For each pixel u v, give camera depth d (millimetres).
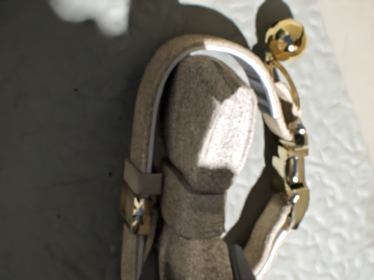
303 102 304
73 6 270
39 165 280
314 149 310
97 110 281
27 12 266
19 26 266
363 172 319
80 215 289
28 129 276
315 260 322
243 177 304
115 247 296
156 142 290
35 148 278
